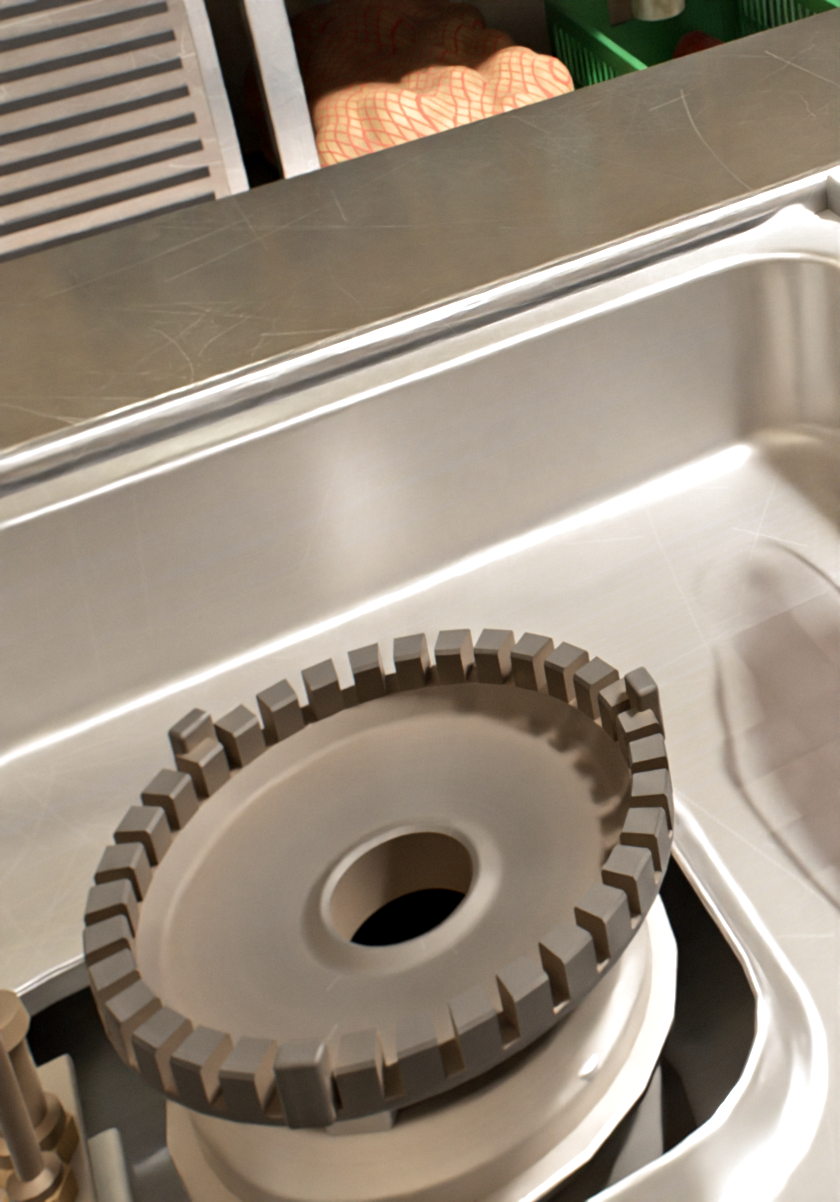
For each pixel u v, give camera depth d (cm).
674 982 36.7
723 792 42.6
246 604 48.9
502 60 224.1
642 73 64.7
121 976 32.3
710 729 44.6
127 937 33.1
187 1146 34.7
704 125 60.0
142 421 47.9
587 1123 33.9
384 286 52.4
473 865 35.7
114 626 47.4
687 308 53.0
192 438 47.8
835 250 52.9
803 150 57.4
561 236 54.0
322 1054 29.8
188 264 55.1
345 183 59.1
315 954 34.4
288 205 58.1
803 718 44.1
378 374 49.6
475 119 218.3
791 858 40.6
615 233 53.8
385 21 237.2
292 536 49.0
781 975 37.8
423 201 57.2
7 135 185.5
